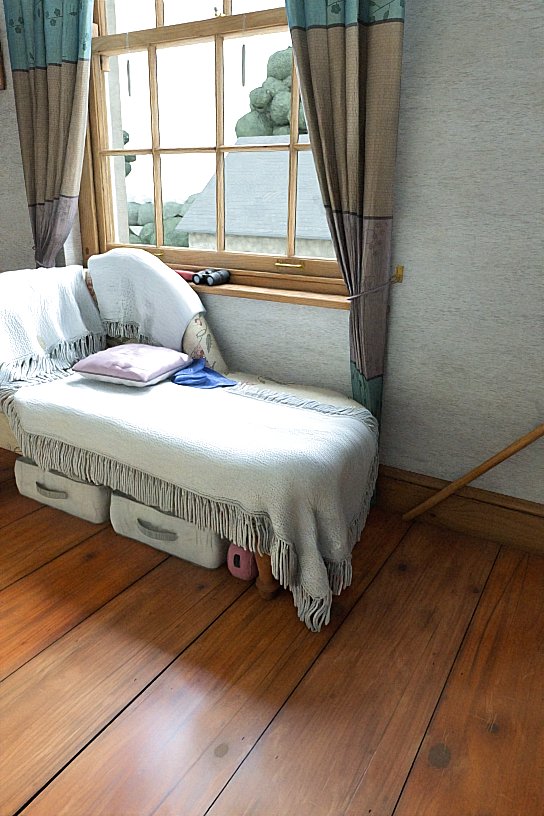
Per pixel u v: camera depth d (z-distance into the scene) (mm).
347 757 1129
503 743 1166
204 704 1241
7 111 2480
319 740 1164
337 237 1782
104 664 1341
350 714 1225
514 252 1621
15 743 1142
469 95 1571
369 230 1694
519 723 1212
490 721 1215
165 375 1924
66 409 1693
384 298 1801
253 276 2186
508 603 1580
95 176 2469
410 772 1102
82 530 1881
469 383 1786
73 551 1768
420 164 1684
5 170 2587
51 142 2254
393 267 1808
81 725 1185
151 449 1529
